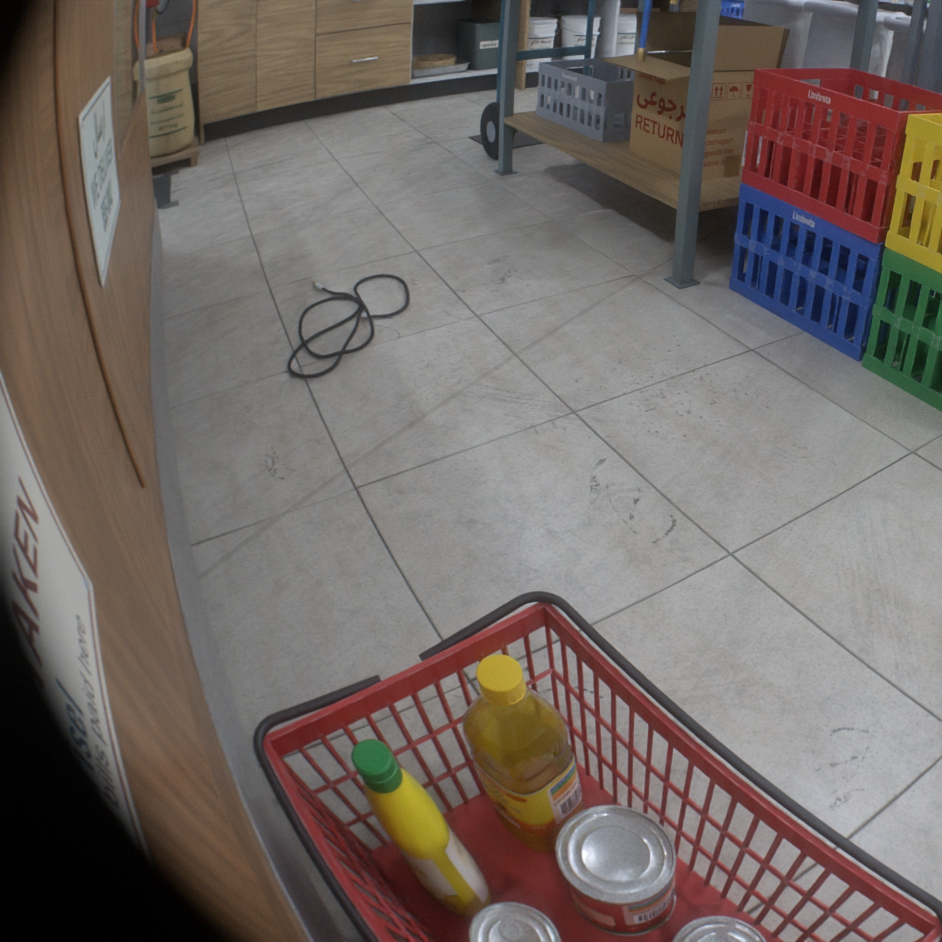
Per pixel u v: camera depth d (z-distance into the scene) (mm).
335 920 431
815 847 453
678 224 1688
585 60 2303
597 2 3758
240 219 1786
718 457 1209
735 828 651
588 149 1965
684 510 1087
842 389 1439
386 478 1030
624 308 1609
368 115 2891
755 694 816
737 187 1810
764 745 753
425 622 814
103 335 460
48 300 286
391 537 924
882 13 2244
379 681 509
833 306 1654
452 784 627
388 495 995
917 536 1100
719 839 536
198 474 915
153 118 1977
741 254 1736
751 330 1597
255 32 2382
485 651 583
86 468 305
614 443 1201
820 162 1566
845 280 1508
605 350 1448
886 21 2123
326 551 869
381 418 1148
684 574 974
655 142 1891
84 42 416
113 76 630
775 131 1539
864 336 1613
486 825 590
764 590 970
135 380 601
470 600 863
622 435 1223
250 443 1013
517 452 1140
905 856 636
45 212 293
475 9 3569
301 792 422
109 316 507
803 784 711
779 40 1778
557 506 1050
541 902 526
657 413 1291
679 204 1668
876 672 868
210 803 268
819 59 2360
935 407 1420
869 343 1497
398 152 2434
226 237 1671
